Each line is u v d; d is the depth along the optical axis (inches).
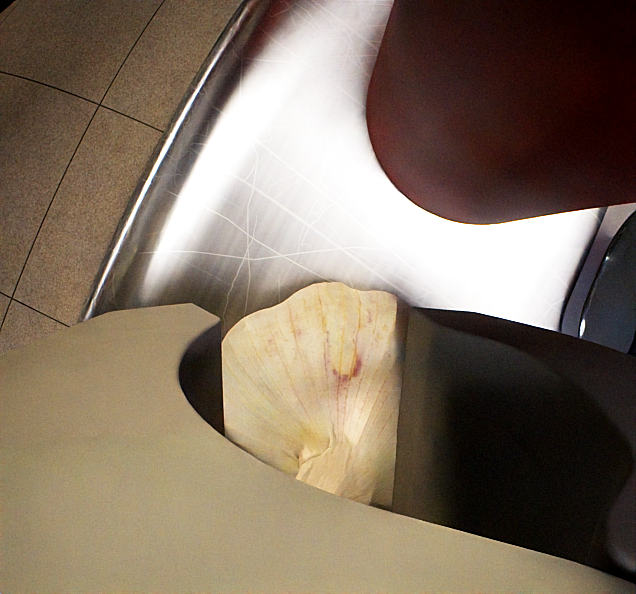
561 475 2.60
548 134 2.38
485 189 3.87
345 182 5.82
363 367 4.80
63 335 2.93
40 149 33.44
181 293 5.96
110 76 32.67
